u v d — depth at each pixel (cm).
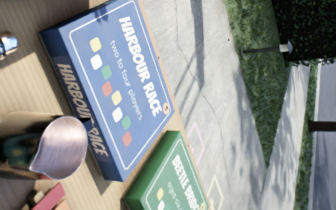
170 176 69.2
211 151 270.2
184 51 249.2
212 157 270.4
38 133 36.9
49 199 45.8
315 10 547.4
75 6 57.6
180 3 253.3
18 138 37.6
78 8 58.2
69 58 48.4
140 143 60.6
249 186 343.9
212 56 297.8
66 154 43.6
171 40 233.2
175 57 235.3
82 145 42.6
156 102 67.1
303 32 570.7
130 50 61.5
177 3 248.8
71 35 48.9
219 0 333.1
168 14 234.1
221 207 274.0
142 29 65.9
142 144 61.1
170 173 69.4
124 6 61.5
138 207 60.5
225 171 291.3
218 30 319.8
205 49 285.5
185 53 250.3
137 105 61.3
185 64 248.0
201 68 273.0
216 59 305.6
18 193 44.0
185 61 248.6
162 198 65.6
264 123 417.9
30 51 48.4
